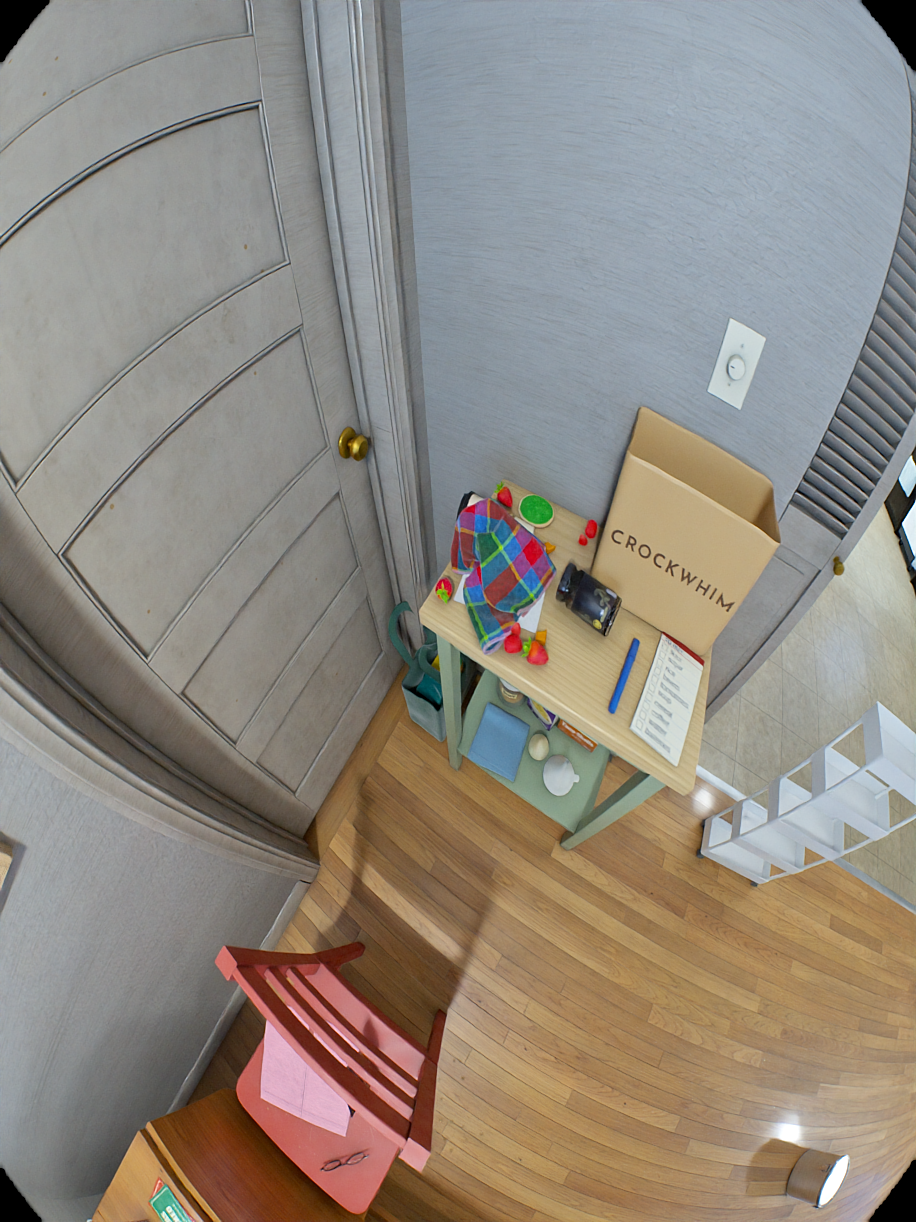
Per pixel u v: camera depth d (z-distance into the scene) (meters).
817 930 0.882
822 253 0.253
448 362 0.789
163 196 0.287
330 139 0.429
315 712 1.120
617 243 0.450
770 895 1.018
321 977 0.696
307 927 1.106
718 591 0.527
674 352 0.501
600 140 0.360
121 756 0.428
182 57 0.180
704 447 0.540
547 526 0.809
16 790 0.244
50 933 0.287
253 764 0.892
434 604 0.712
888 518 2.228
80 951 0.348
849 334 0.281
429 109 0.437
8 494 0.233
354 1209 0.404
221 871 0.720
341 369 0.739
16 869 0.235
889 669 1.415
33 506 0.275
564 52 0.291
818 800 0.614
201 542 0.583
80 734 0.343
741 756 1.327
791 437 0.437
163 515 0.493
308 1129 0.504
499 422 0.815
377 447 0.893
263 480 0.672
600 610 0.623
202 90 0.237
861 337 0.268
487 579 0.688
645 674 0.621
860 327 0.262
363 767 1.410
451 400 0.854
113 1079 0.392
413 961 1.062
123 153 0.201
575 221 0.464
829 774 0.650
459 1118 0.791
